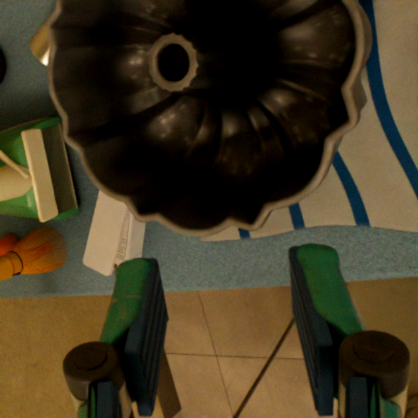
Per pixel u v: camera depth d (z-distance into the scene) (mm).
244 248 493
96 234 561
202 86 395
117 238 543
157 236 564
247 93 426
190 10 463
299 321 146
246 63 401
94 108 505
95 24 504
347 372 111
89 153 487
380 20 366
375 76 377
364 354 111
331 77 392
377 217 398
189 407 1705
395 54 364
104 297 1628
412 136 367
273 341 1433
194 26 398
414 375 973
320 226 435
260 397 1500
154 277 166
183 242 542
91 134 501
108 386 128
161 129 514
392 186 385
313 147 405
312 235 442
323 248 150
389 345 110
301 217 444
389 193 388
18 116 681
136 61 520
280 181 423
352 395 104
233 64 395
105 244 553
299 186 357
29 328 1442
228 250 506
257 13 413
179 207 443
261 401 1500
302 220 444
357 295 1033
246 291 1464
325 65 390
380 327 1009
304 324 137
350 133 400
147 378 140
